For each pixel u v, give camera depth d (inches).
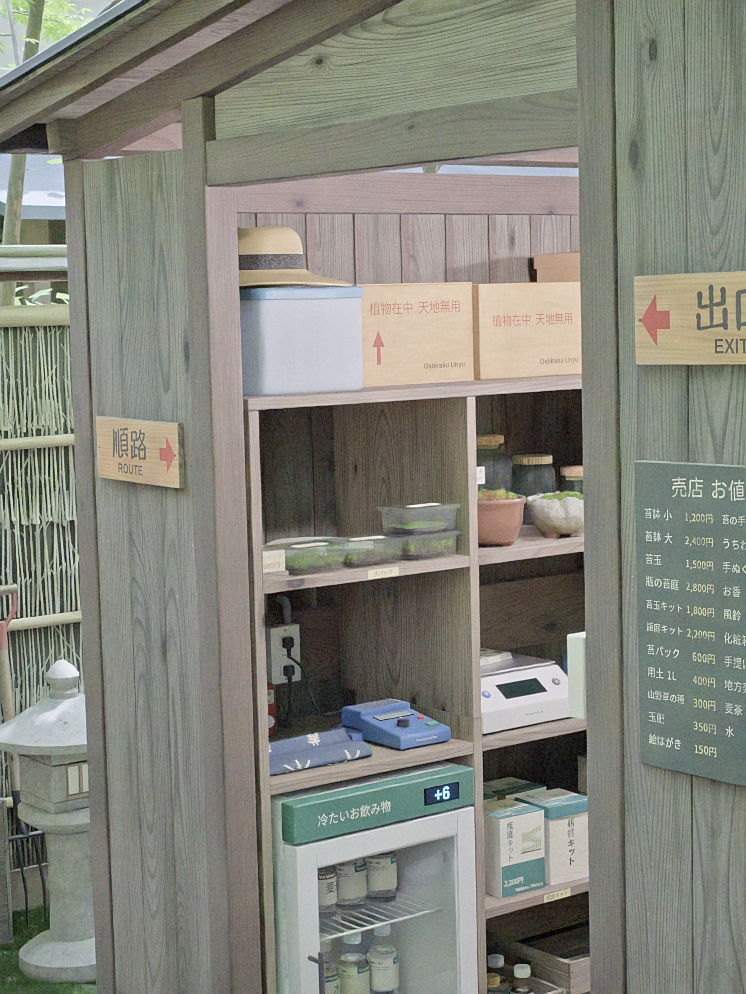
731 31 99.31
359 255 170.95
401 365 158.65
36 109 148.91
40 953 209.50
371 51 123.88
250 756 143.78
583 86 107.66
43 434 233.81
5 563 231.88
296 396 144.97
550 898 163.72
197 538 142.66
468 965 156.88
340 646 170.85
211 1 129.10
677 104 102.60
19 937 223.05
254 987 145.33
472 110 115.38
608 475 108.60
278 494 167.65
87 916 211.24
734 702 102.06
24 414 231.75
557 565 187.67
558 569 187.78
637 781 109.05
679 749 105.47
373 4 121.92
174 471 143.86
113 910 157.58
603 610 109.78
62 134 151.28
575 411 187.56
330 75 127.45
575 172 583.87
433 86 119.39
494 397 181.31
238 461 141.49
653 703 106.74
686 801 106.19
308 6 127.21
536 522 166.29
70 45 141.04
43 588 235.13
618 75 105.80
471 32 116.25
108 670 155.03
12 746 204.56
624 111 105.67
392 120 121.34
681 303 102.84
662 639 105.81
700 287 101.70
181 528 144.73
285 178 131.00
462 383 158.59
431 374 160.58
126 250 147.69
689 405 103.69
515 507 160.20
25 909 233.25
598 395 108.71
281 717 169.34
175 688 147.24
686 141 102.35
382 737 156.92
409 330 158.91
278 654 165.25
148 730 150.88
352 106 125.88
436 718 161.09
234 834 143.37
